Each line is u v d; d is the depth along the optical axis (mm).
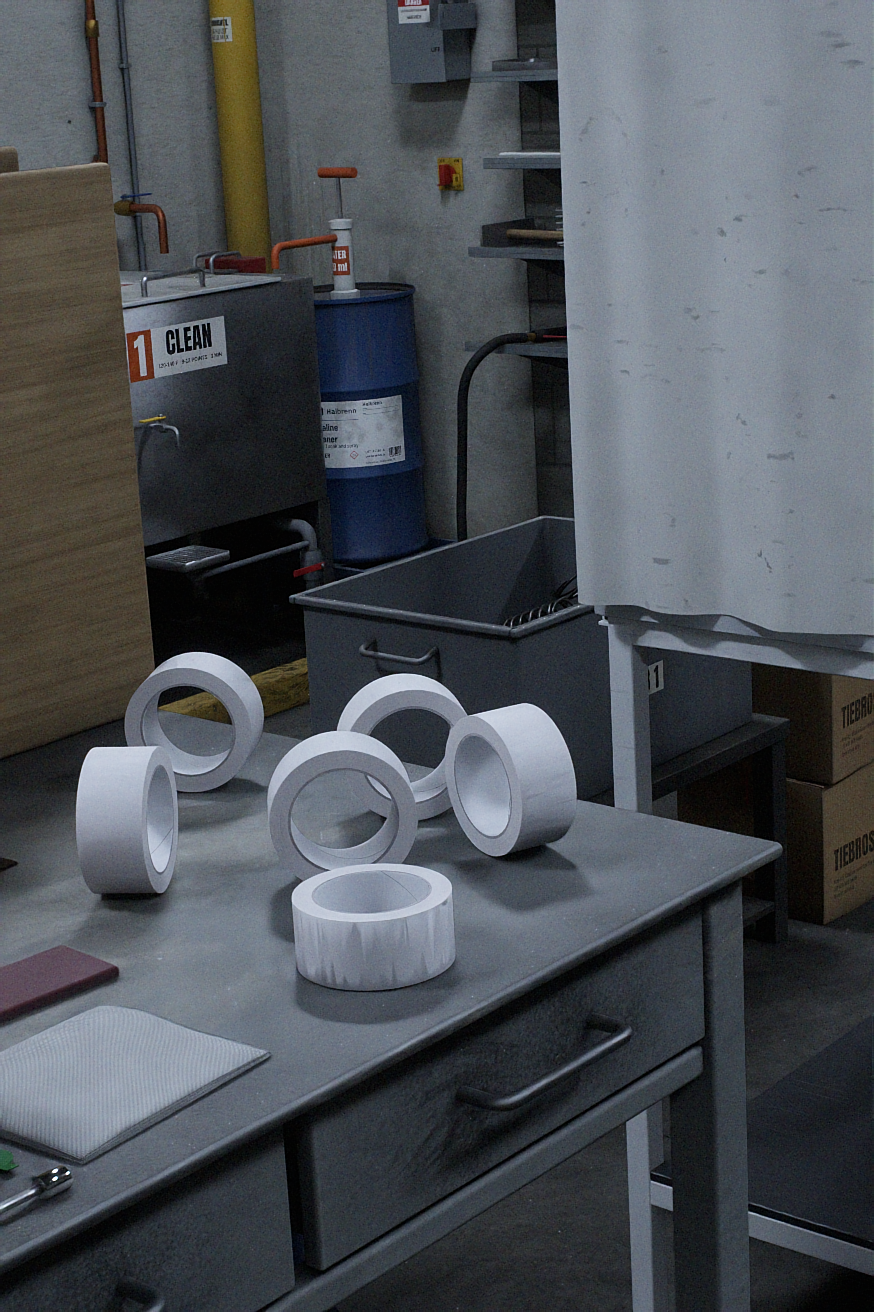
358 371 5796
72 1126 1355
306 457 5697
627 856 1749
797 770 3917
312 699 3574
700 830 1795
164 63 6085
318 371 5695
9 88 5722
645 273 2350
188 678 1922
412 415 5921
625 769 2564
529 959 1570
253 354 5516
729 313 2315
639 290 2360
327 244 6221
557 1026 1617
